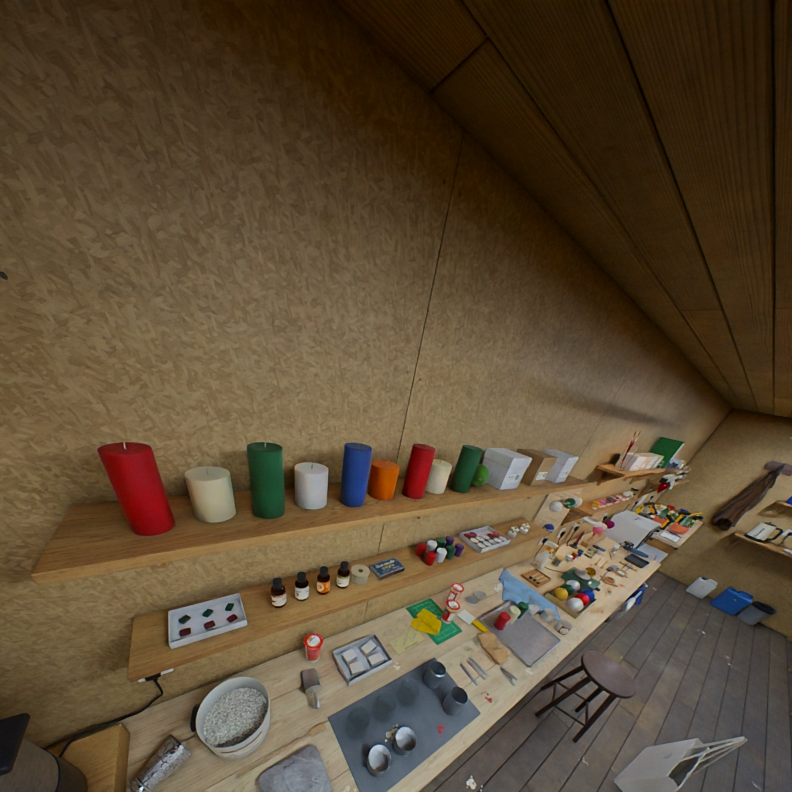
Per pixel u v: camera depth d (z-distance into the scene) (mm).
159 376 412
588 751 1708
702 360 1459
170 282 364
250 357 461
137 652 541
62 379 360
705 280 710
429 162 435
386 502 647
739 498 3142
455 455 896
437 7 291
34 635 519
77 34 244
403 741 824
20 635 506
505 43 311
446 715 915
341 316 498
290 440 580
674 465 2127
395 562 917
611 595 1764
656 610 3152
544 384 936
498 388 826
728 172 408
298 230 402
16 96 245
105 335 359
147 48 265
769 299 730
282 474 475
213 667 848
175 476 501
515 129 414
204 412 470
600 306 862
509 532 1270
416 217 470
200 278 377
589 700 1800
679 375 1590
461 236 526
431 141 421
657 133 379
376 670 1004
